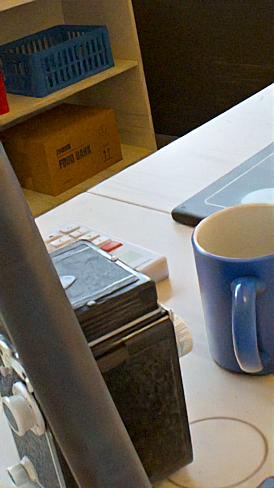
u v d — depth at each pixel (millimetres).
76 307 349
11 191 113
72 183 2881
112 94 3196
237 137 889
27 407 340
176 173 825
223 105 3158
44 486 383
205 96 3223
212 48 3119
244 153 837
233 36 3016
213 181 783
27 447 387
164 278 610
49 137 2840
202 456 400
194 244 474
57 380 108
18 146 2914
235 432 414
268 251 512
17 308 109
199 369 484
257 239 514
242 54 3006
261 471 375
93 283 369
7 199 112
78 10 3211
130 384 354
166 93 3399
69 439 107
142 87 3043
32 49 3108
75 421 107
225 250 514
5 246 110
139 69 3028
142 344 355
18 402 342
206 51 3149
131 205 769
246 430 413
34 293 109
